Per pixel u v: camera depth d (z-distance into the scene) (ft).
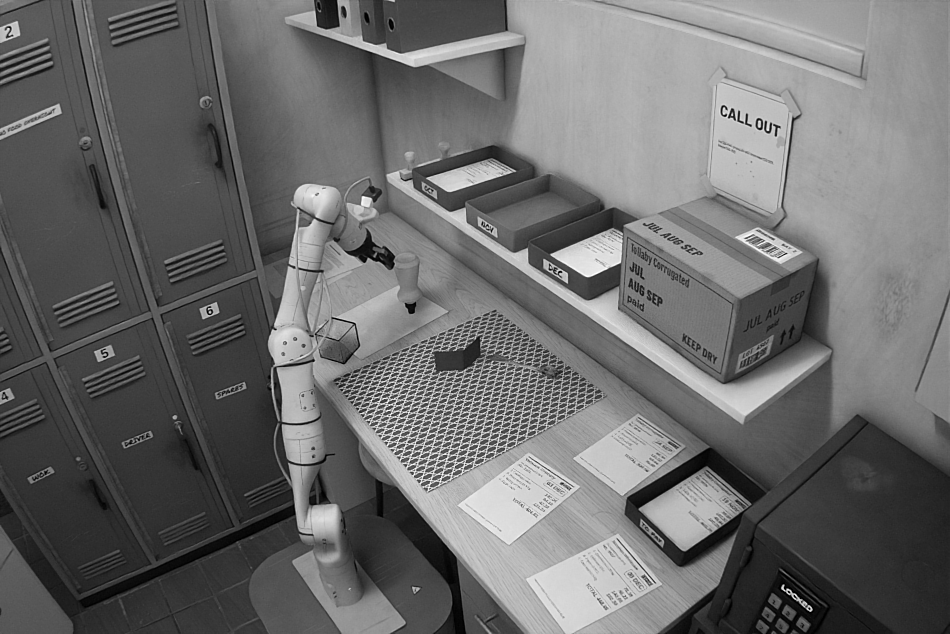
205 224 5.648
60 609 6.082
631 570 4.254
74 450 5.751
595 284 4.333
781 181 3.753
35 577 5.754
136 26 4.552
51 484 5.729
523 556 4.409
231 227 5.803
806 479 3.420
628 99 4.556
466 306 6.709
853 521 3.150
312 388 5.021
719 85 3.861
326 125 7.469
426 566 6.052
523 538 4.529
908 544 2.975
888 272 3.352
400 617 5.582
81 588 6.389
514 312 6.596
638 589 4.131
